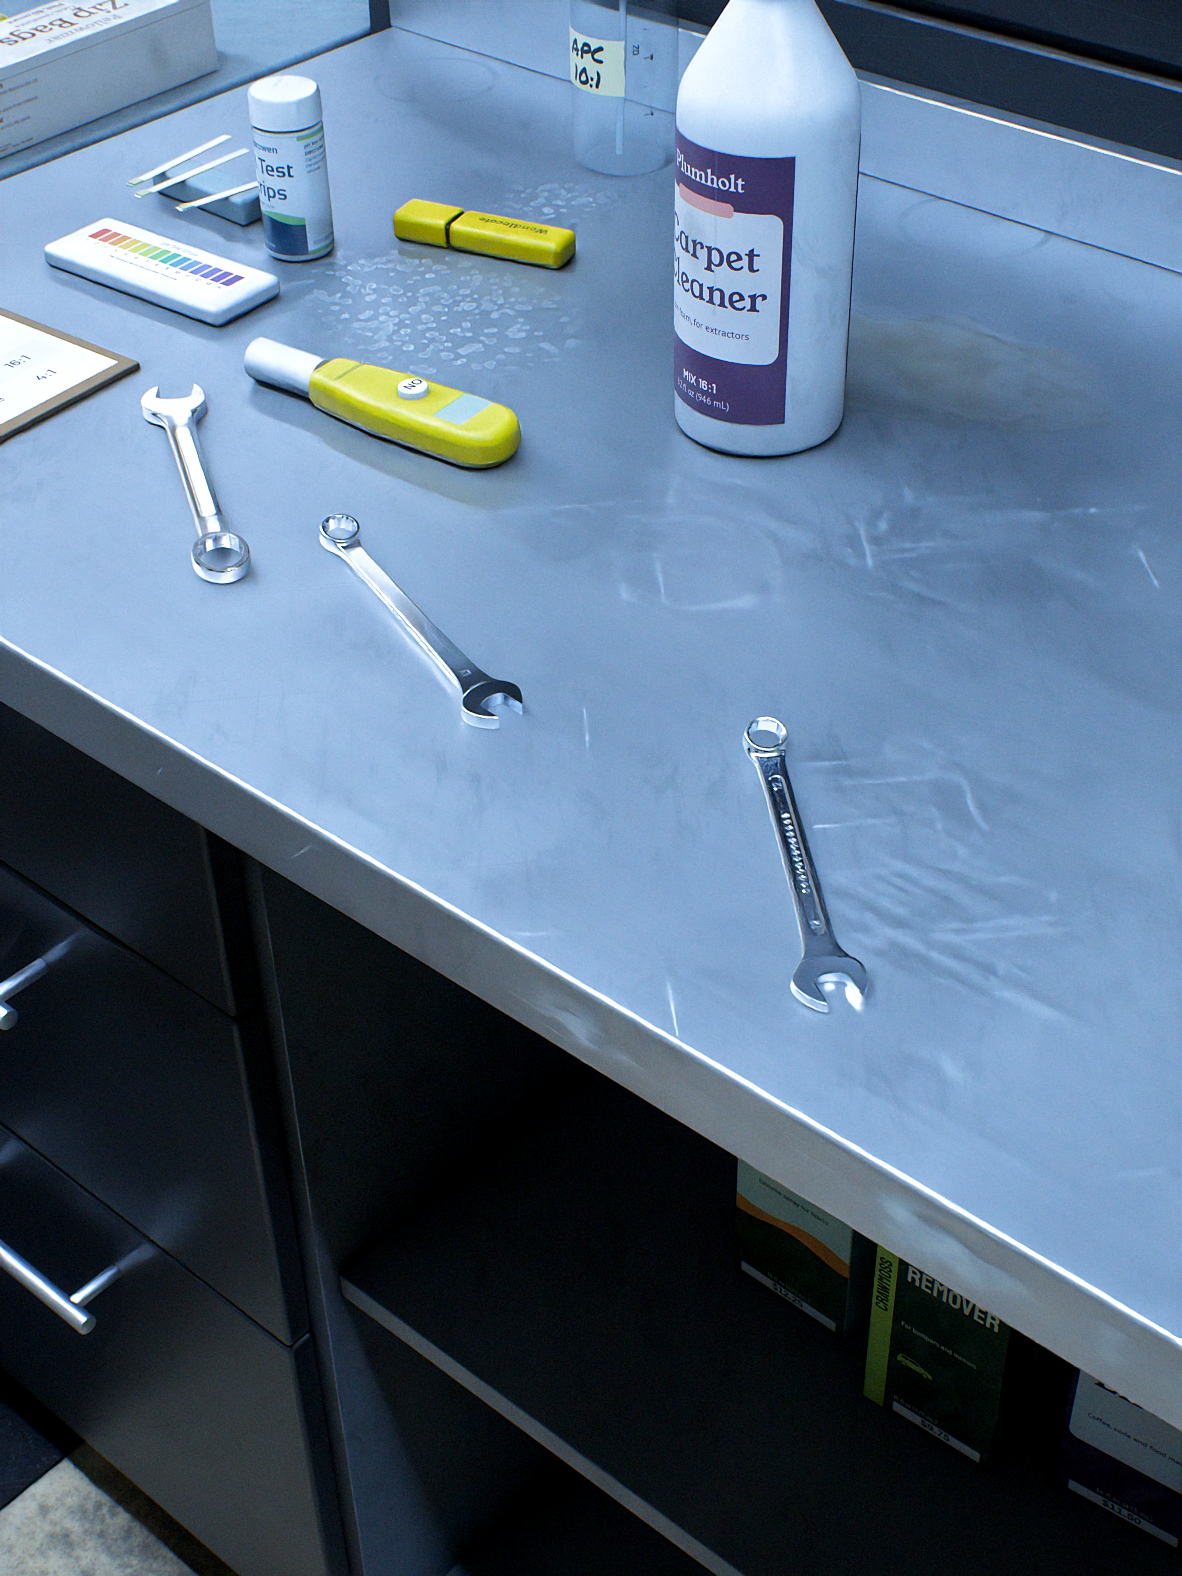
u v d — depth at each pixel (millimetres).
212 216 1262
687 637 926
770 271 977
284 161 1175
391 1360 1287
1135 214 1186
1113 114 1183
